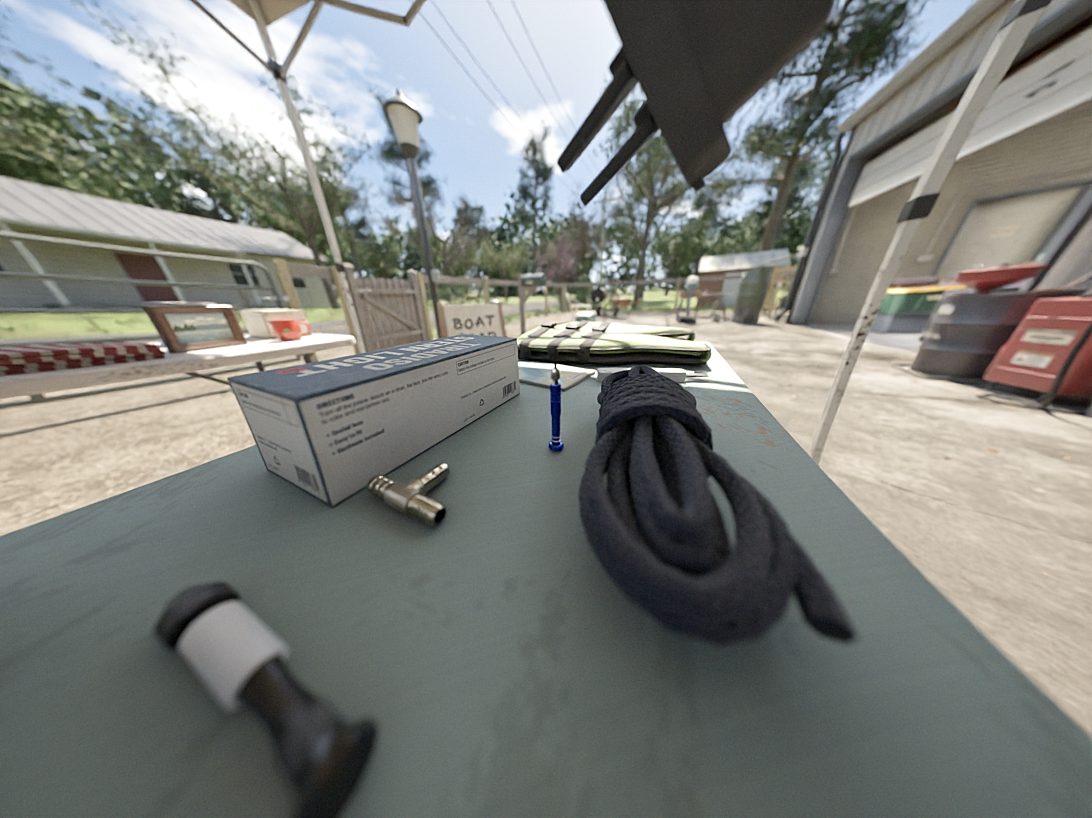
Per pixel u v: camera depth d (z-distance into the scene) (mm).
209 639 124
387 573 159
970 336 2658
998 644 842
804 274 6373
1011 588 980
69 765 114
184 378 2754
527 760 100
